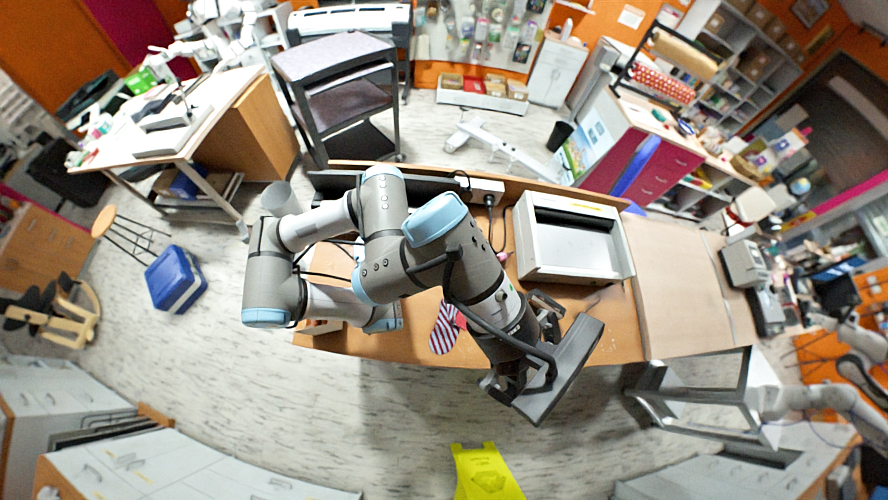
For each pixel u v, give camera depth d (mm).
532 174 2109
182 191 1423
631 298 667
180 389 1191
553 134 2112
